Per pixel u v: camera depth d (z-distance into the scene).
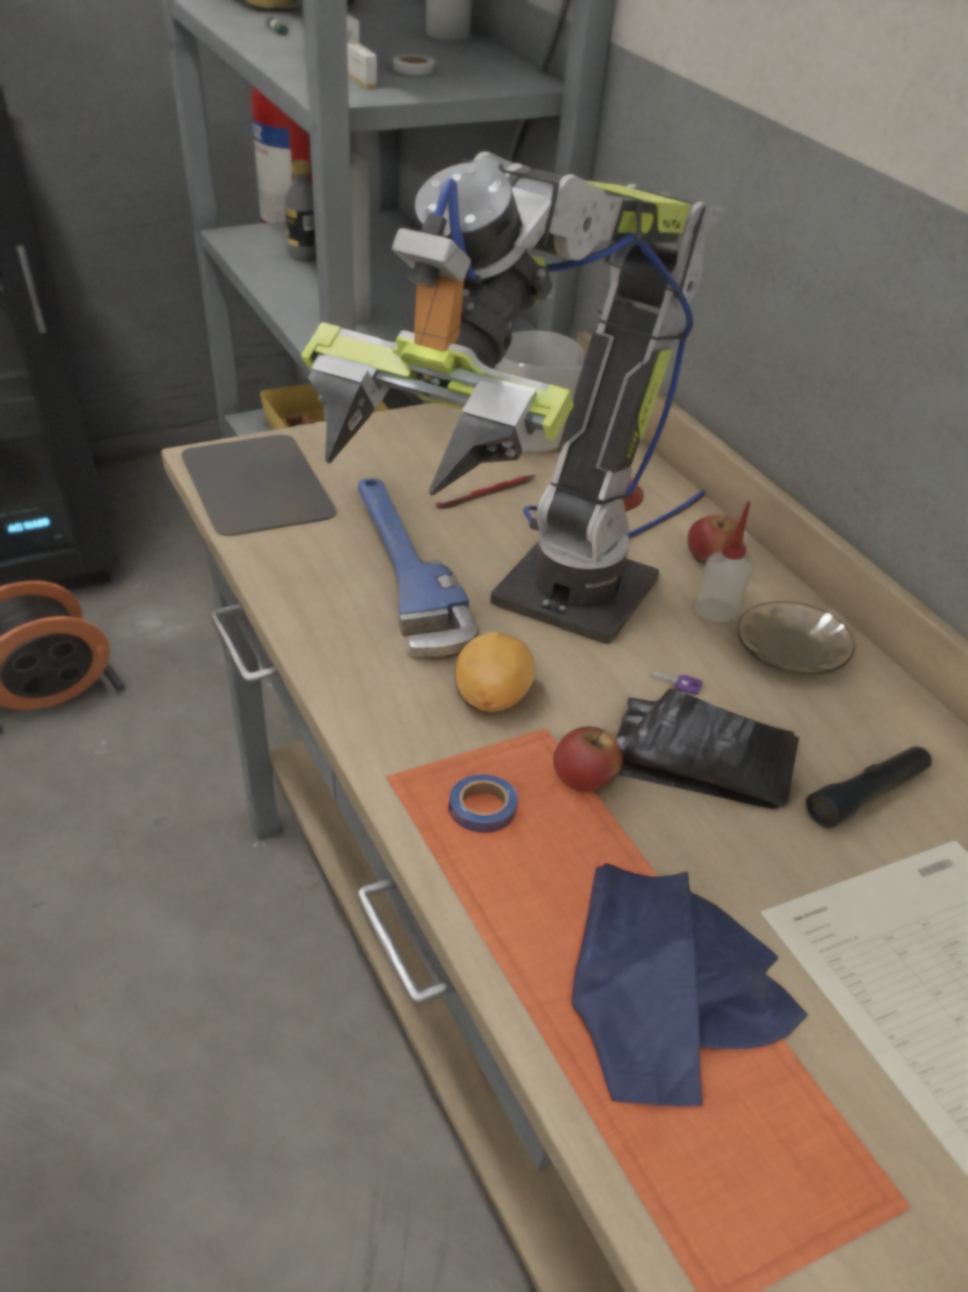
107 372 2.712
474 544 1.306
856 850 0.998
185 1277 1.459
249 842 1.994
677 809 1.021
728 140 1.201
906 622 1.160
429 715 1.091
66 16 2.155
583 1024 0.852
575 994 0.853
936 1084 0.834
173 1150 1.580
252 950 1.830
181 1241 1.492
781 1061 0.839
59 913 1.859
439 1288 1.469
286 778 1.839
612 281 1.015
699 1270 0.725
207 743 2.166
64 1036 1.698
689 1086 0.812
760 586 1.281
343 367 0.755
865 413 1.144
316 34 1.183
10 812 2.010
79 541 2.343
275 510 1.325
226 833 2.006
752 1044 0.844
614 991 0.850
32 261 1.899
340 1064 1.693
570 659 1.166
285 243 1.878
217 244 1.856
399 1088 1.670
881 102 1.008
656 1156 0.779
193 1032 1.716
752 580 1.289
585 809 1.012
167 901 1.890
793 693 1.149
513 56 1.500
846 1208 0.761
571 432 1.089
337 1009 1.761
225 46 1.470
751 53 1.132
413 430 1.489
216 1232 1.503
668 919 0.905
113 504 2.737
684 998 0.845
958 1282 0.731
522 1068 0.823
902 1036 0.862
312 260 1.833
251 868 1.952
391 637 1.174
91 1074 1.656
